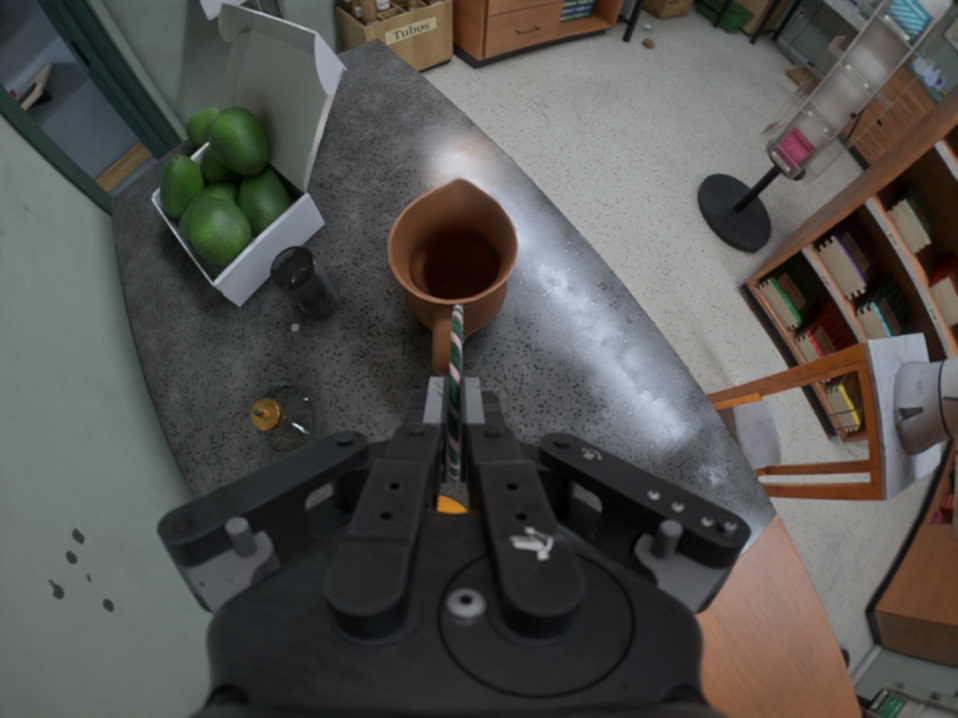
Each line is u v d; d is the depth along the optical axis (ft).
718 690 1.061
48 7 1.143
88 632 0.456
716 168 5.426
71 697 0.267
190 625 0.823
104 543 0.714
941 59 2.912
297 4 4.100
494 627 0.168
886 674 2.438
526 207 1.587
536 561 0.184
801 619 1.138
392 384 1.378
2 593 0.276
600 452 0.325
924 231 1.978
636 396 1.398
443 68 5.734
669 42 6.462
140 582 0.756
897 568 3.546
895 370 1.685
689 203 5.175
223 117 1.142
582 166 5.230
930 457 1.527
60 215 1.113
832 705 0.941
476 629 0.169
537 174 5.149
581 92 5.696
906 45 1.350
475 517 0.258
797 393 4.477
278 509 0.254
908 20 1.109
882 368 1.682
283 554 0.262
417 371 1.394
